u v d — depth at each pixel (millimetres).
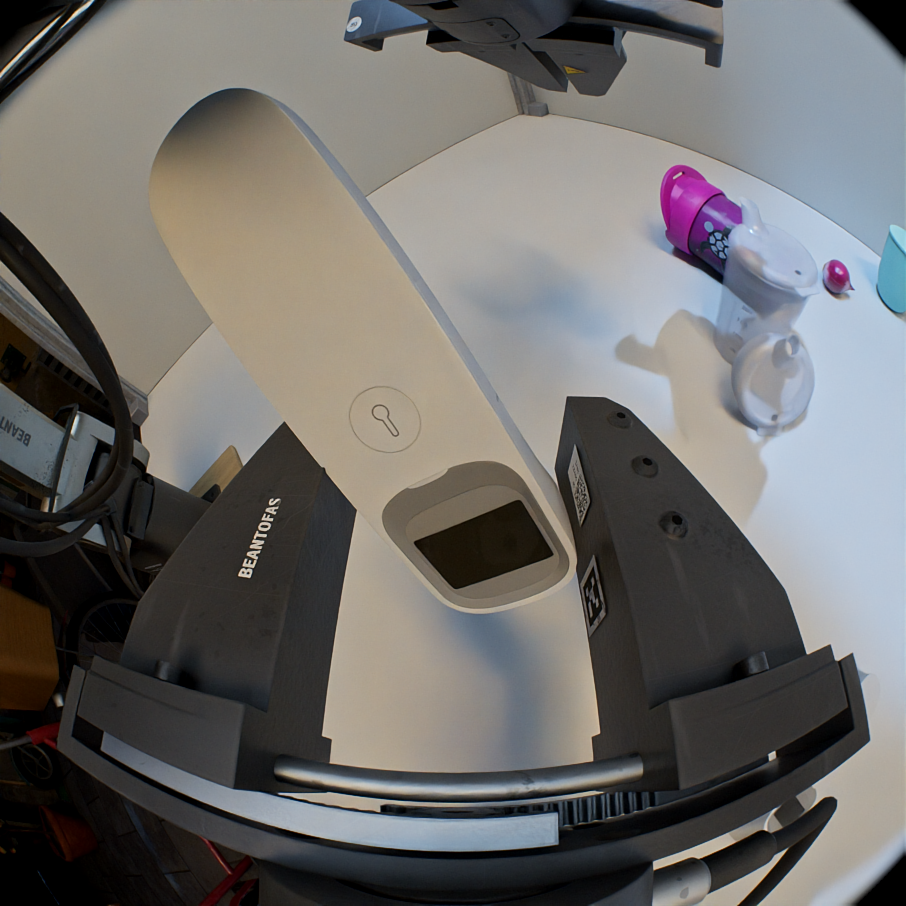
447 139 566
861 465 195
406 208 505
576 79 120
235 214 55
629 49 316
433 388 69
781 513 213
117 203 320
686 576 57
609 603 64
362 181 544
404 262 61
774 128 255
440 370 67
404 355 67
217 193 53
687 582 56
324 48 330
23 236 57
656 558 60
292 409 74
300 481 78
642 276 332
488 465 76
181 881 760
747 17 122
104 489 141
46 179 209
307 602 66
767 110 239
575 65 104
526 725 216
